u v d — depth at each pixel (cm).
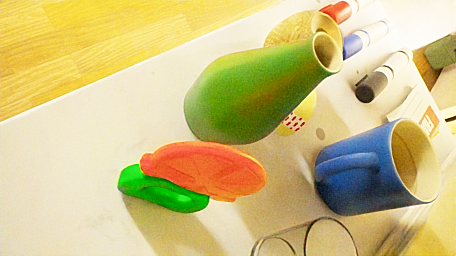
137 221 36.7
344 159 42.8
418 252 51.1
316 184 49.5
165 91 41.9
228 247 41.1
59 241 32.8
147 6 139.7
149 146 39.3
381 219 54.9
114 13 132.0
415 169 49.3
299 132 50.8
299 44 34.1
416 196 47.2
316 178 46.3
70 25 122.8
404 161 50.2
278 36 47.8
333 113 55.3
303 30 45.8
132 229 36.3
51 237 32.6
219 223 41.2
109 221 35.4
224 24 156.8
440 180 46.7
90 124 36.8
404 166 50.2
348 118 56.8
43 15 119.1
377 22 63.8
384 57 65.8
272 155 47.5
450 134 70.7
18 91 109.8
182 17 146.7
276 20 54.0
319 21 47.4
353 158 42.4
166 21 142.4
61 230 33.1
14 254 30.9
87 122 36.7
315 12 47.3
